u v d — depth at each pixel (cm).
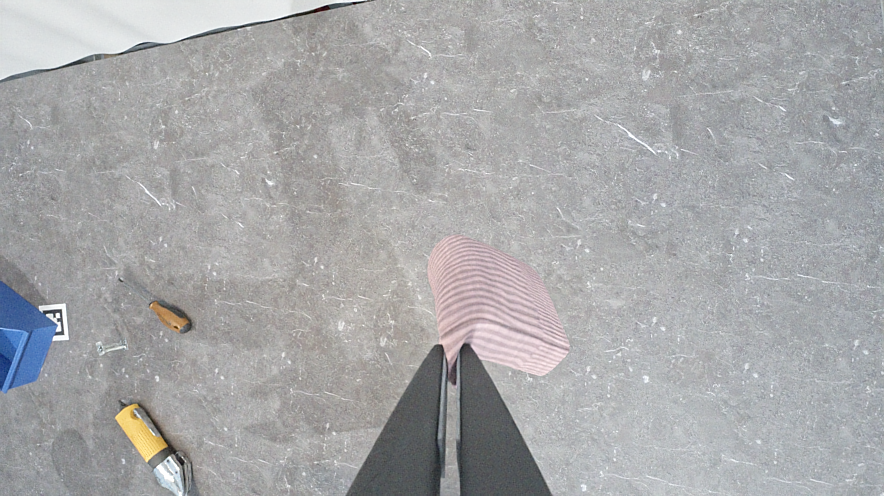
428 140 63.0
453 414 62.3
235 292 70.0
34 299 79.5
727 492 54.6
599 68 57.9
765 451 53.7
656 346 56.5
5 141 81.1
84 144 76.8
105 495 76.1
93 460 76.6
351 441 65.7
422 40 63.1
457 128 62.1
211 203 70.9
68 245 77.6
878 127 50.9
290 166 67.8
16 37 67.6
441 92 62.6
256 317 69.2
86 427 76.9
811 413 52.5
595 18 58.0
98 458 76.4
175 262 72.5
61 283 78.0
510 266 19.1
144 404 74.1
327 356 66.5
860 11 51.2
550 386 59.4
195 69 71.6
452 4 62.2
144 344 74.0
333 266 66.3
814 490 52.4
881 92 50.8
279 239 68.2
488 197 61.2
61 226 78.0
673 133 55.9
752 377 54.0
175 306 72.5
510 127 60.5
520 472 8.7
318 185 66.8
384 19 64.4
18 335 79.9
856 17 51.3
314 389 67.0
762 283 53.7
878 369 51.0
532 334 15.9
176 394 72.6
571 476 58.8
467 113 61.8
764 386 53.7
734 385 54.5
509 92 60.5
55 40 70.3
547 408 59.5
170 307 72.8
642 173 56.8
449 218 62.4
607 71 57.7
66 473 78.1
